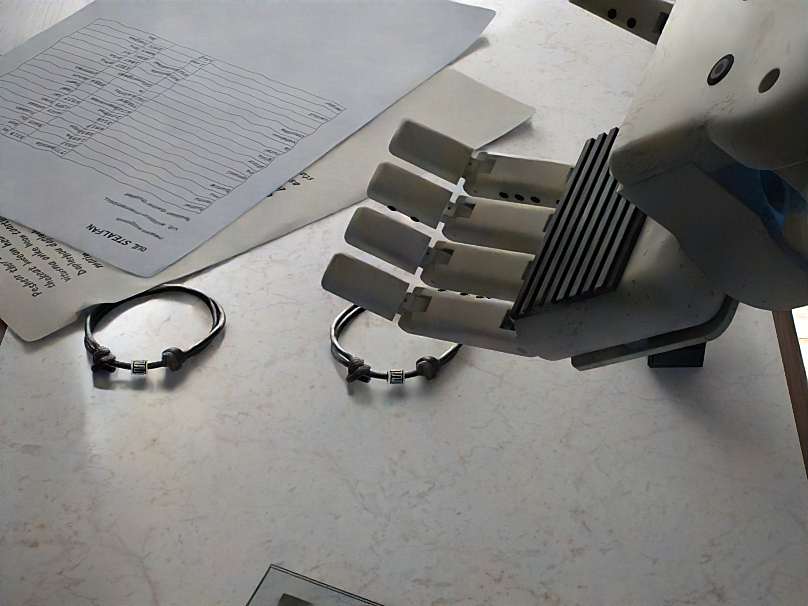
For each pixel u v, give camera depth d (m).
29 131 0.860
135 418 0.685
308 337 0.727
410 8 0.962
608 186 0.541
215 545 0.628
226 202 0.807
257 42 0.931
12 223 0.795
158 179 0.822
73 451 0.669
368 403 0.693
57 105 0.879
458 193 0.816
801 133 0.386
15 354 0.717
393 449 0.671
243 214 0.800
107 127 0.860
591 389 0.700
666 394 0.698
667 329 0.504
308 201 0.809
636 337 0.518
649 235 0.505
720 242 0.460
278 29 0.943
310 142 0.849
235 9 0.962
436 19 0.950
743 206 0.443
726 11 0.439
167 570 0.618
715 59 0.428
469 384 0.703
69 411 0.688
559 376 0.707
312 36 0.937
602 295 0.513
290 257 0.773
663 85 0.446
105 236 0.784
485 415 0.687
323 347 0.722
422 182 0.605
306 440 0.675
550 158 0.841
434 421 0.684
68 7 0.972
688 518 0.641
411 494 0.651
